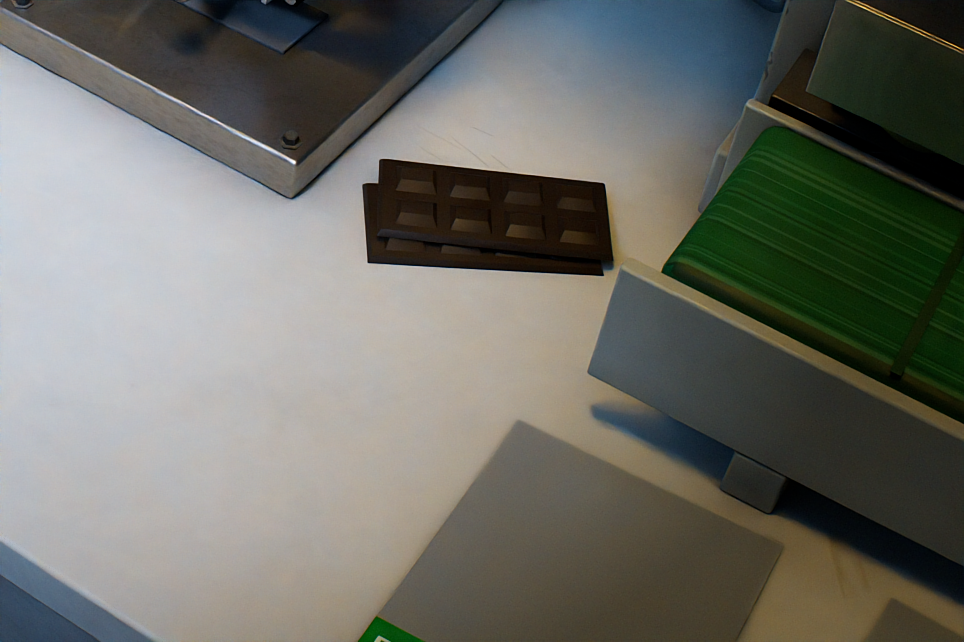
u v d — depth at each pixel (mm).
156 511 842
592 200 1021
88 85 1079
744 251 856
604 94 1124
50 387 898
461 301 970
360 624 799
